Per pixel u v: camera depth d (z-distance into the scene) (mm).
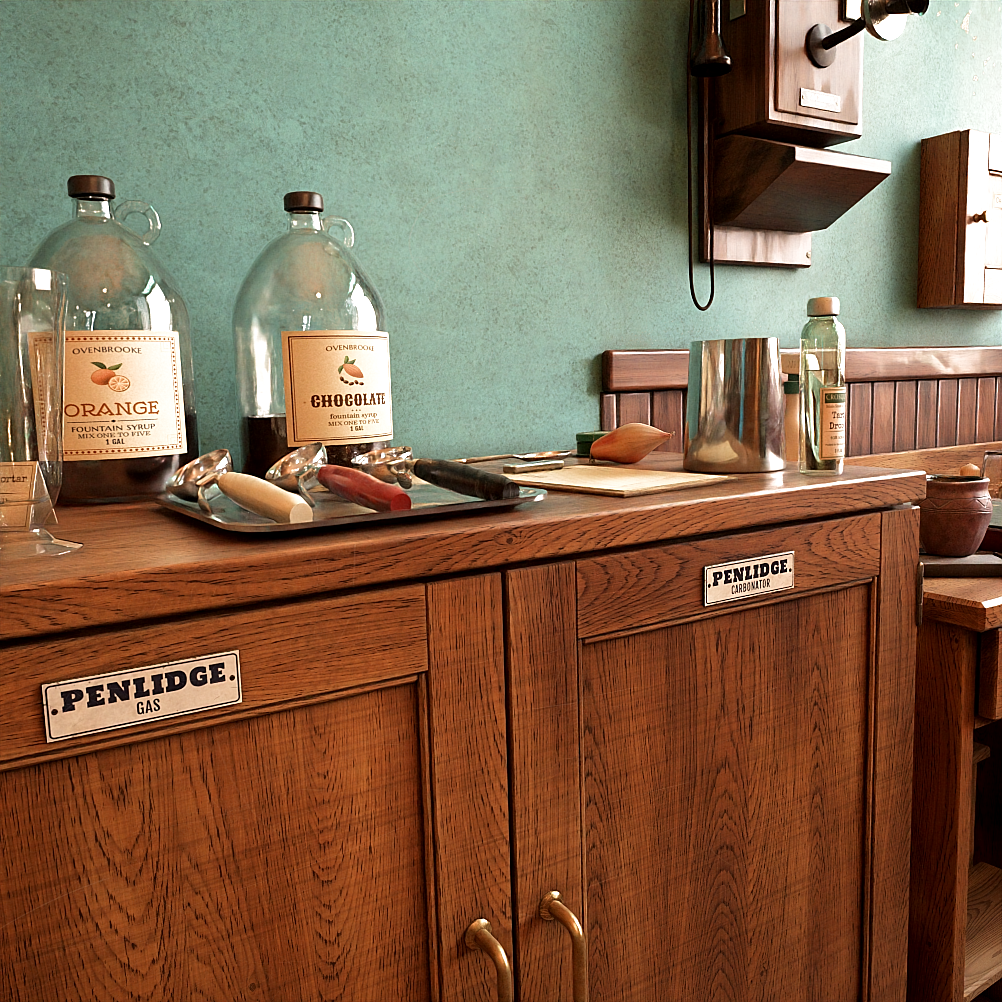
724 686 818
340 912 639
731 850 843
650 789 783
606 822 760
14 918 529
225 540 627
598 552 737
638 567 742
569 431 1333
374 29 1123
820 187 1363
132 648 542
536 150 1260
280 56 1067
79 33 957
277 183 1079
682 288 1421
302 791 615
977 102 1768
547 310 1294
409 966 672
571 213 1300
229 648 573
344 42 1105
